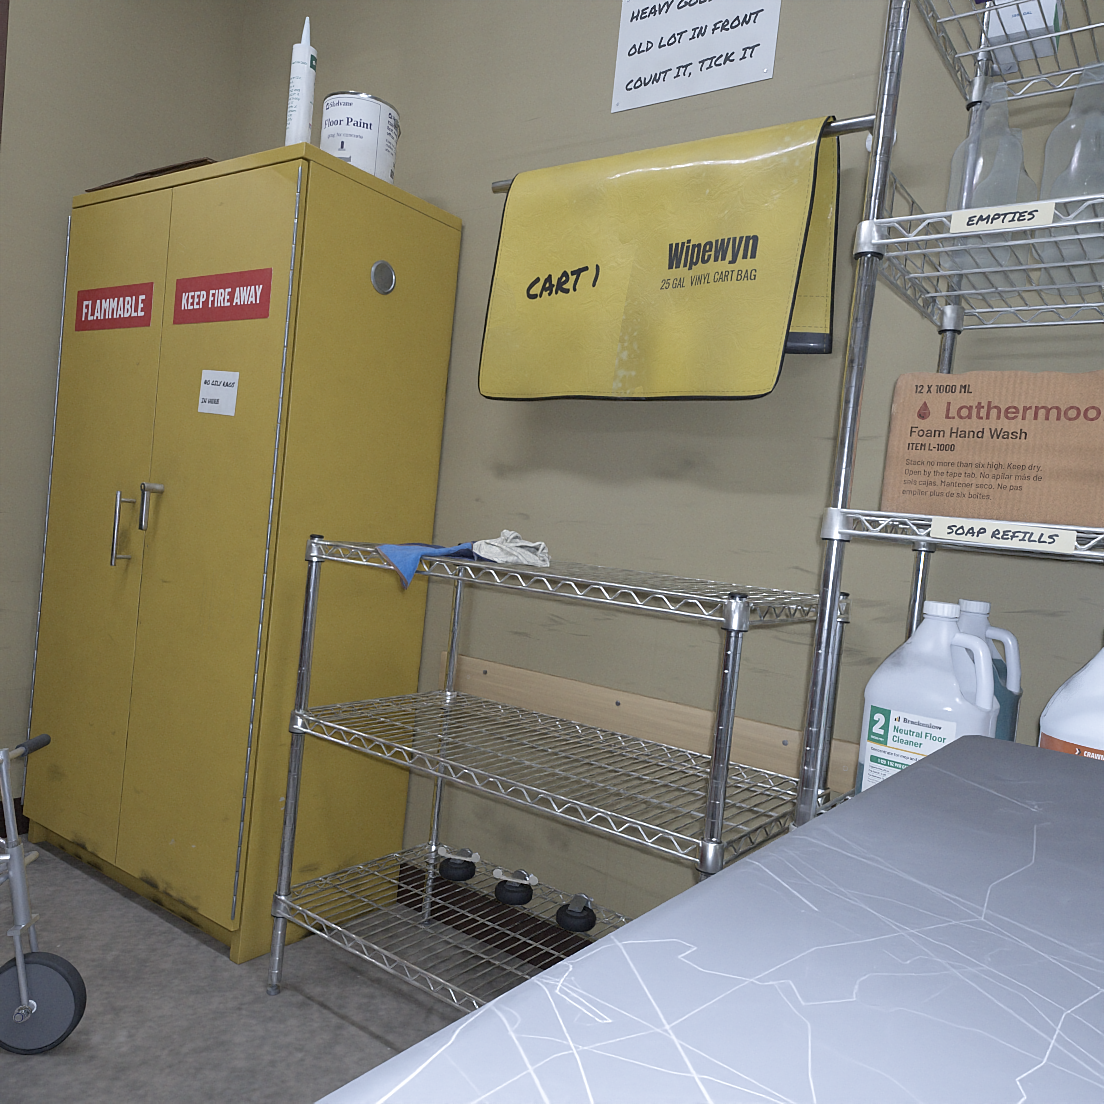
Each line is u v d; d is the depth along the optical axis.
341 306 1.914
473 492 2.144
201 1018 1.681
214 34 2.649
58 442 2.335
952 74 1.403
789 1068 0.091
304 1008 1.744
